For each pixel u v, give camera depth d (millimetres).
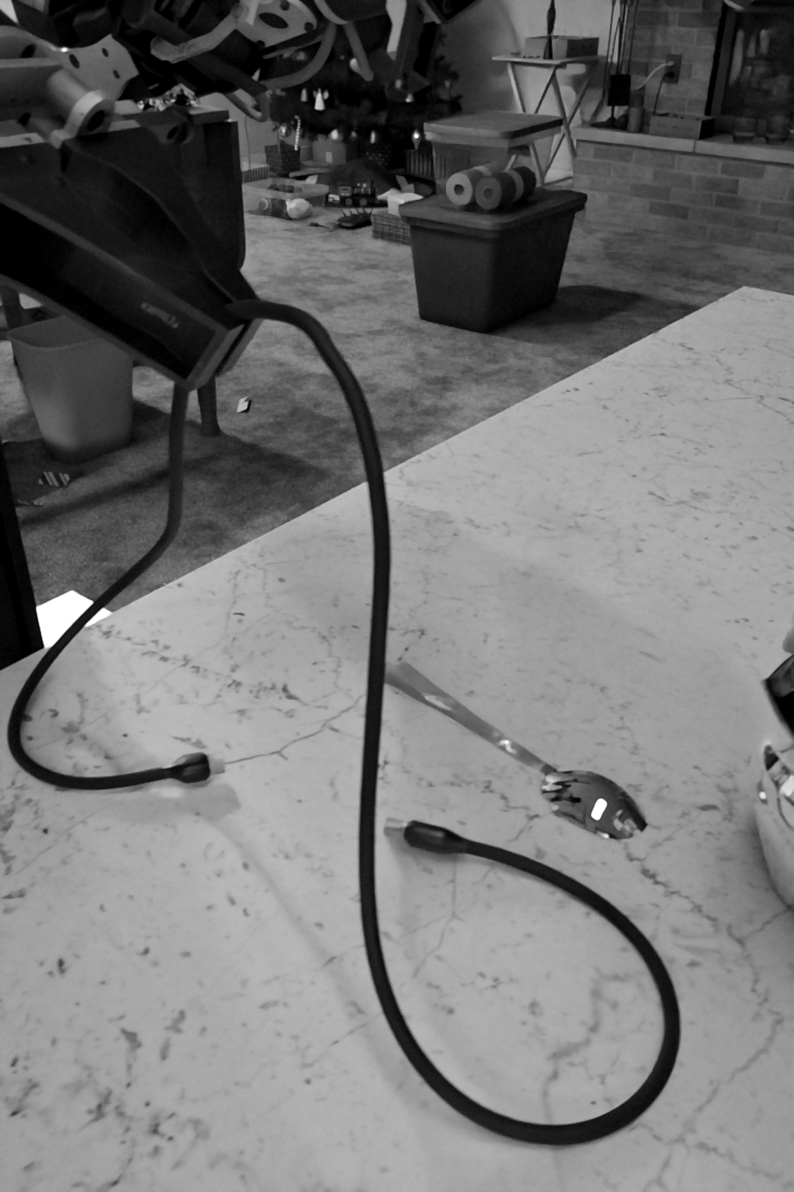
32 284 287
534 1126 284
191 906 358
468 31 5475
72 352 2268
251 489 2311
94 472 2375
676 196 4463
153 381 2891
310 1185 277
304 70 646
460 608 524
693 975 336
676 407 765
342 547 577
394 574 553
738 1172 281
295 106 4919
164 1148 285
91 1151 284
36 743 431
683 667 483
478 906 359
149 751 427
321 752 428
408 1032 291
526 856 379
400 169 5870
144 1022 319
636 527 602
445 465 673
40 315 3254
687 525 605
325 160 6062
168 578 1975
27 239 298
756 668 482
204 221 317
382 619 290
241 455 2469
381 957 296
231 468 2405
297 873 371
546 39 4711
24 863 374
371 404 2761
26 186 273
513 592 538
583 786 399
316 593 535
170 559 2038
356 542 583
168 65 685
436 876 371
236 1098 298
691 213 4453
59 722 443
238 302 295
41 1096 297
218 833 388
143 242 316
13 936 346
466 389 2865
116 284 294
